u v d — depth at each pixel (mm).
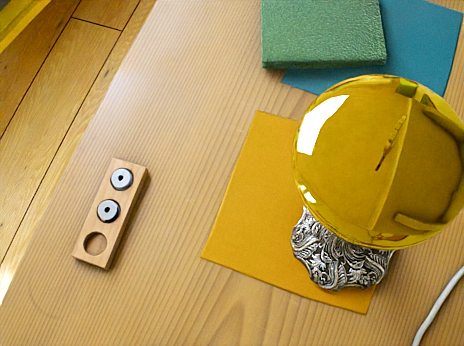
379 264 486
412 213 284
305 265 505
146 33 620
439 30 582
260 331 495
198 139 567
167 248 531
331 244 488
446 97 554
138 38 619
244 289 510
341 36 565
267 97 575
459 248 500
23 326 519
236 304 506
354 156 295
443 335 475
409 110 302
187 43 609
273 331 494
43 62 1543
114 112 589
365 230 286
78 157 576
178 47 609
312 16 578
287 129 560
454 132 298
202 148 563
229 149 560
